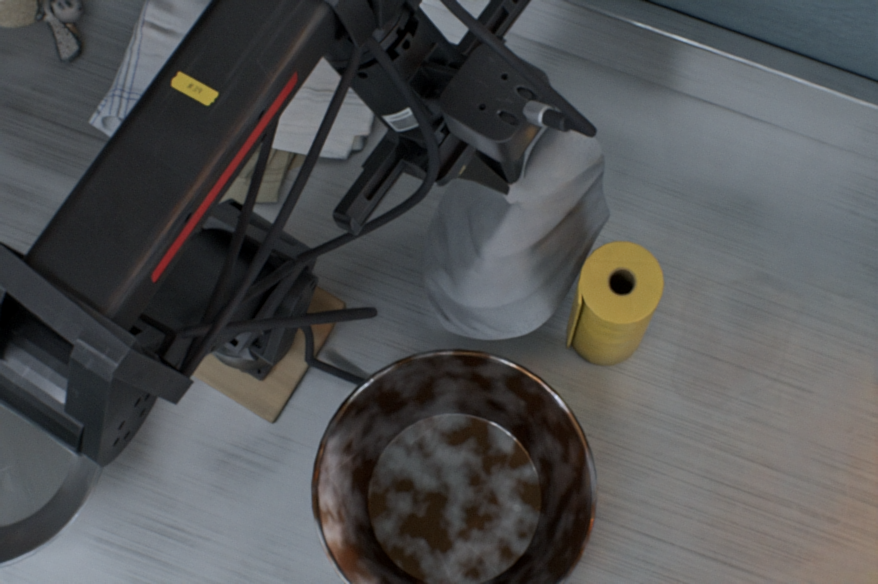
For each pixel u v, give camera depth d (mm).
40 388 973
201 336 1052
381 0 995
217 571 1326
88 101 1390
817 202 1372
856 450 1338
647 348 1353
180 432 1344
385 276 1364
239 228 1100
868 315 1356
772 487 1334
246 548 1329
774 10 1241
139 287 938
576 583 1322
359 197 1119
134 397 976
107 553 1329
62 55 1387
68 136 1386
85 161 1382
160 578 1325
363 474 1324
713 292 1360
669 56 1326
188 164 944
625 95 1388
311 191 1376
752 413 1344
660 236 1368
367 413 1303
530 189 1192
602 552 1326
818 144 1380
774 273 1363
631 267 1211
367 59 1073
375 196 1126
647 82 1390
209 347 1028
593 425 1343
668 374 1350
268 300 1198
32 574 1326
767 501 1332
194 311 1087
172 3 1380
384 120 1118
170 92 953
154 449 1342
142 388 960
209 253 1167
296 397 1348
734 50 1290
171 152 946
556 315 1358
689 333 1355
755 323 1356
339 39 1013
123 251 932
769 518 1330
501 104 1049
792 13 1235
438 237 1273
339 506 1296
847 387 1347
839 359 1351
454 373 1306
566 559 1270
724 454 1339
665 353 1352
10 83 1394
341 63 1079
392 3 1020
